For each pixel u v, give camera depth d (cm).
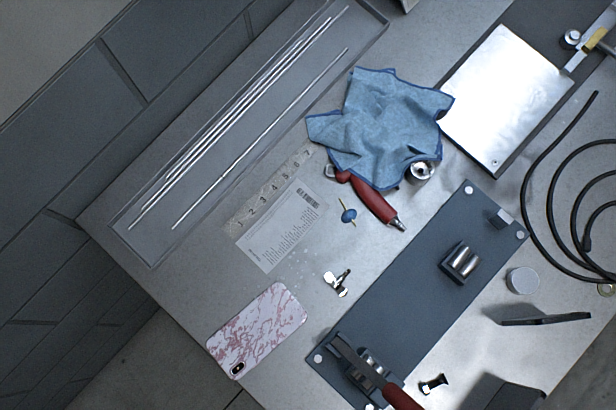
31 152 70.6
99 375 177.2
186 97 92.8
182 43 80.2
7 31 54.3
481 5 97.5
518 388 80.1
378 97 92.3
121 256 90.8
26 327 107.9
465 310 88.5
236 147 93.4
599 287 88.6
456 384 86.6
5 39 54.8
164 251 90.5
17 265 88.2
